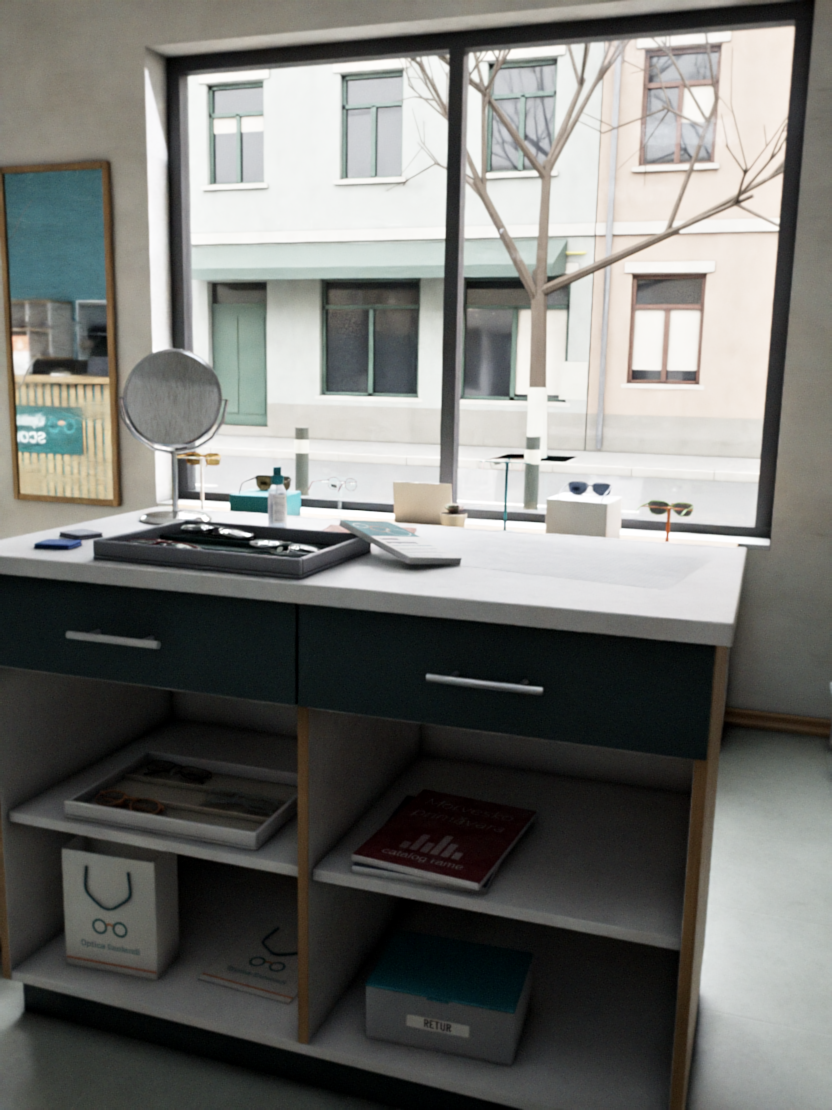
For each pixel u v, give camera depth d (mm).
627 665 1332
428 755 2055
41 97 3937
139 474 4071
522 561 1642
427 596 1386
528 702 1384
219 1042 1734
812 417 3230
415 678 1433
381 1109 1636
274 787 1869
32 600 1628
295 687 1499
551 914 1463
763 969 2041
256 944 1894
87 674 1617
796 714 3395
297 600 1451
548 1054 1610
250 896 2071
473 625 1392
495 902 1493
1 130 4019
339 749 1650
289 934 1929
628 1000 1752
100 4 3793
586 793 1885
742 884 2380
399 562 1615
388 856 1578
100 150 3892
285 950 1876
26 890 1825
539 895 1515
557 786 1914
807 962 2069
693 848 1363
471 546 1772
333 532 1714
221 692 1541
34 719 1810
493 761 2014
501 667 1389
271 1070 1708
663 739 1332
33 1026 1823
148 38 3753
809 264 3161
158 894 1765
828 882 2397
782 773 3049
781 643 3373
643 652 1322
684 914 1383
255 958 1849
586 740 1366
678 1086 1426
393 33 3563
